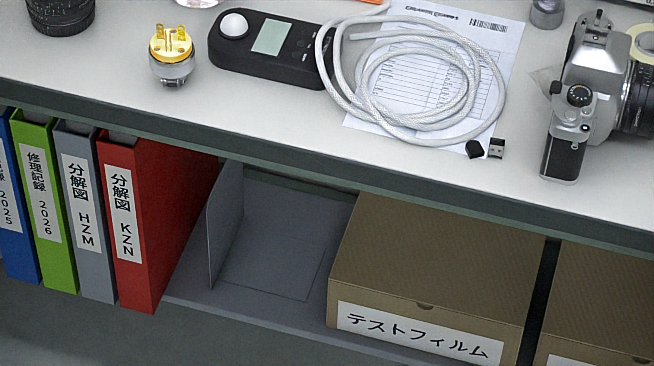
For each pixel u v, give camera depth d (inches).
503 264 66.32
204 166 71.44
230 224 70.35
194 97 47.50
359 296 65.81
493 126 46.98
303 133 46.54
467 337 65.72
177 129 47.20
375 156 45.96
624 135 46.90
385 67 48.70
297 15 50.35
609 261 66.61
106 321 78.56
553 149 44.32
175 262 70.32
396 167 45.66
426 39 49.37
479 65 48.58
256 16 48.98
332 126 46.79
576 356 64.39
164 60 46.46
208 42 48.13
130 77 48.05
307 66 47.41
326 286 70.08
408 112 47.30
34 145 61.14
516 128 46.97
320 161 46.29
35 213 64.98
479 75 48.24
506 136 46.71
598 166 45.94
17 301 79.29
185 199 69.35
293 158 46.57
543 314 69.30
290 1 50.84
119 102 47.25
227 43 48.04
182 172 67.64
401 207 68.47
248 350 77.55
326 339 68.22
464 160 45.95
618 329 64.01
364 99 46.96
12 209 65.29
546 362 65.40
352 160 45.89
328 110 47.27
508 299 64.97
